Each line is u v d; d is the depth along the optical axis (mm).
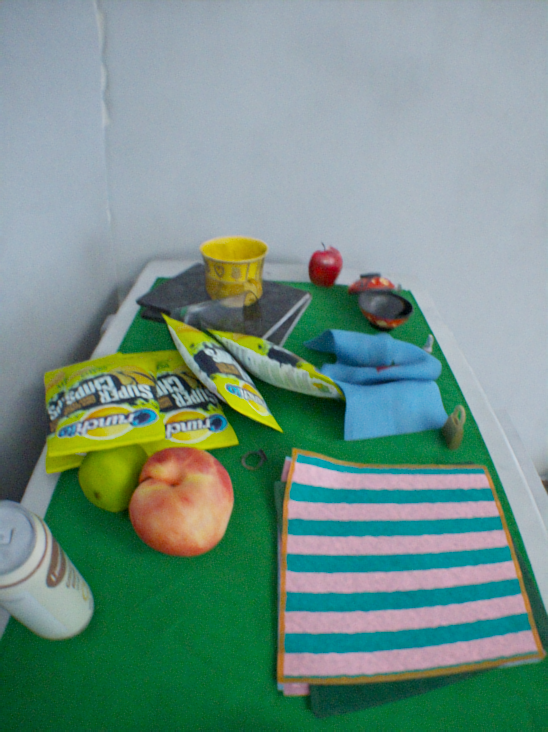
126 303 680
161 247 864
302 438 467
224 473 341
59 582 228
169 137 719
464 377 579
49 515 354
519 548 358
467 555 347
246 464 433
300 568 336
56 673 239
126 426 352
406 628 292
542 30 575
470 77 636
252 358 460
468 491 408
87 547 335
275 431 473
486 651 270
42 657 247
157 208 810
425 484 415
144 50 602
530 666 262
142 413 367
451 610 303
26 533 217
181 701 239
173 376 470
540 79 624
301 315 677
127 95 655
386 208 820
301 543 355
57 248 609
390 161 758
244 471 425
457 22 574
